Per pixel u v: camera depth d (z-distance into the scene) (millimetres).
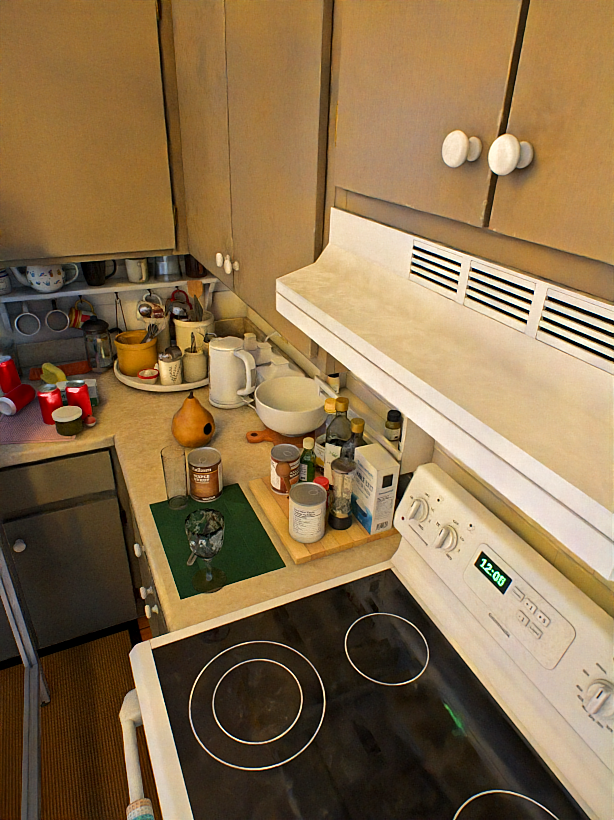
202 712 922
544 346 556
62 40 1460
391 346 623
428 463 1143
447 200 632
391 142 708
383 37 685
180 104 1579
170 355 1866
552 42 476
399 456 1257
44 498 1700
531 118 509
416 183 678
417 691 967
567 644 816
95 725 1811
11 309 1979
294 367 1855
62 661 2013
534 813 804
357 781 835
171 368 1896
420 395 555
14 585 1627
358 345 652
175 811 793
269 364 1870
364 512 1302
